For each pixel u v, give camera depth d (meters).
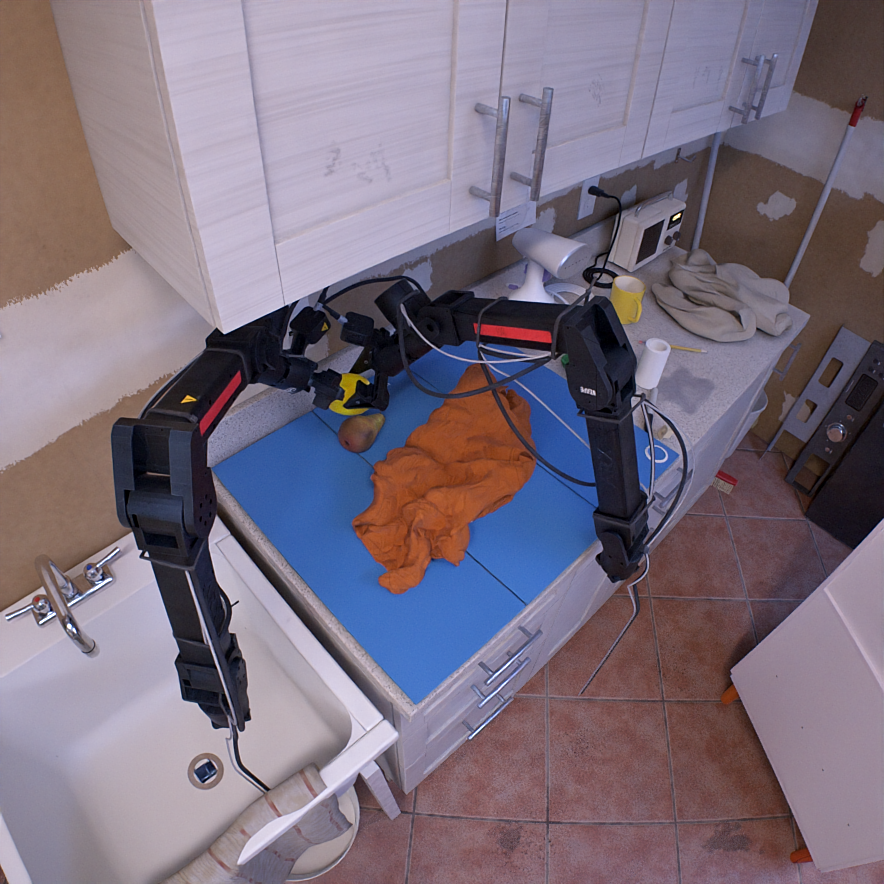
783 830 1.332
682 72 0.863
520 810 1.414
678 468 1.247
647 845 1.337
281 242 0.537
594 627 1.800
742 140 1.854
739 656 1.715
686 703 1.616
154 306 0.827
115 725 1.039
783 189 1.832
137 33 0.372
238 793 0.978
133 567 0.962
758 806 1.387
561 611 1.266
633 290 1.421
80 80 0.536
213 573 0.631
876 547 1.015
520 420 1.128
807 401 2.149
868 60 1.408
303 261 0.567
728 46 0.920
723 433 1.628
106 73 0.463
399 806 1.419
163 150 0.439
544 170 0.751
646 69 0.777
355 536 0.966
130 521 0.565
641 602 1.861
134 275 0.776
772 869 1.261
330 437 1.119
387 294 0.881
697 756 1.501
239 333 0.717
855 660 1.065
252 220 0.500
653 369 1.215
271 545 0.961
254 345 0.711
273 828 0.689
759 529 2.064
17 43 0.509
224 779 0.996
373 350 0.955
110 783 0.964
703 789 1.434
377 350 0.931
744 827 1.350
